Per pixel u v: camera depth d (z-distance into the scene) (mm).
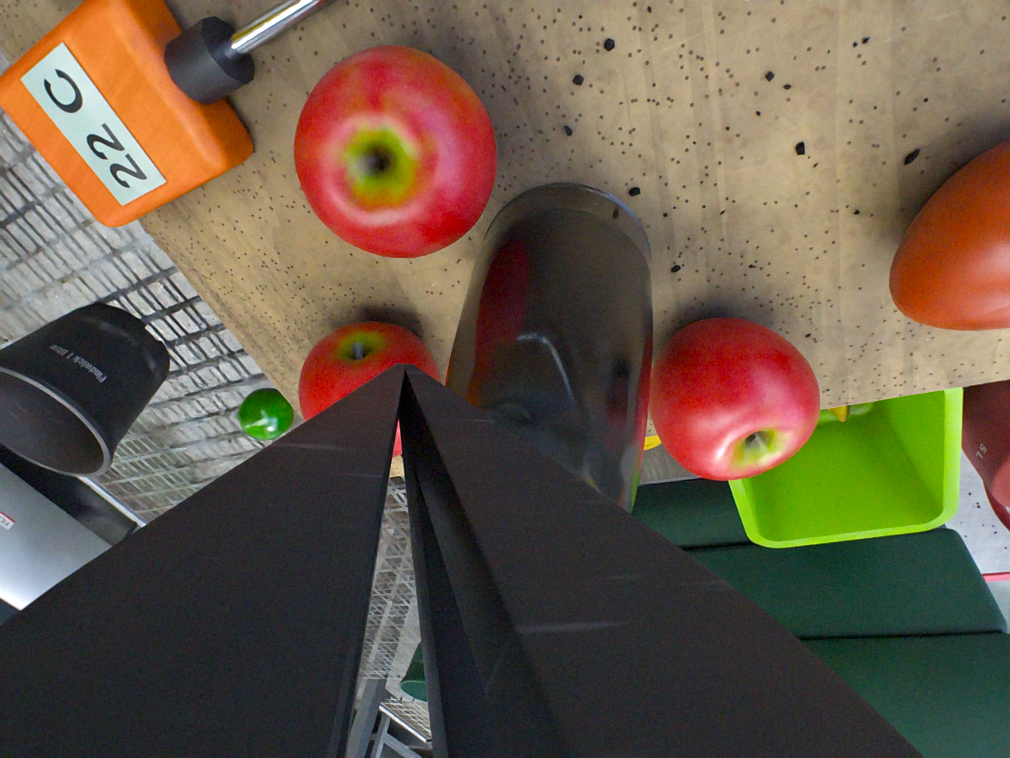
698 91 184
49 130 203
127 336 443
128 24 175
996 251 154
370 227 166
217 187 241
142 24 178
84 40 178
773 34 170
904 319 226
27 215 1187
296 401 330
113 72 184
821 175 195
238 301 285
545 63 187
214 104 202
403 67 153
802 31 168
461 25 183
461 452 55
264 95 210
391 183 162
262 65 203
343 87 152
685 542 695
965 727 441
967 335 226
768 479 598
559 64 186
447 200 163
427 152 156
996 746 420
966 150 181
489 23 182
